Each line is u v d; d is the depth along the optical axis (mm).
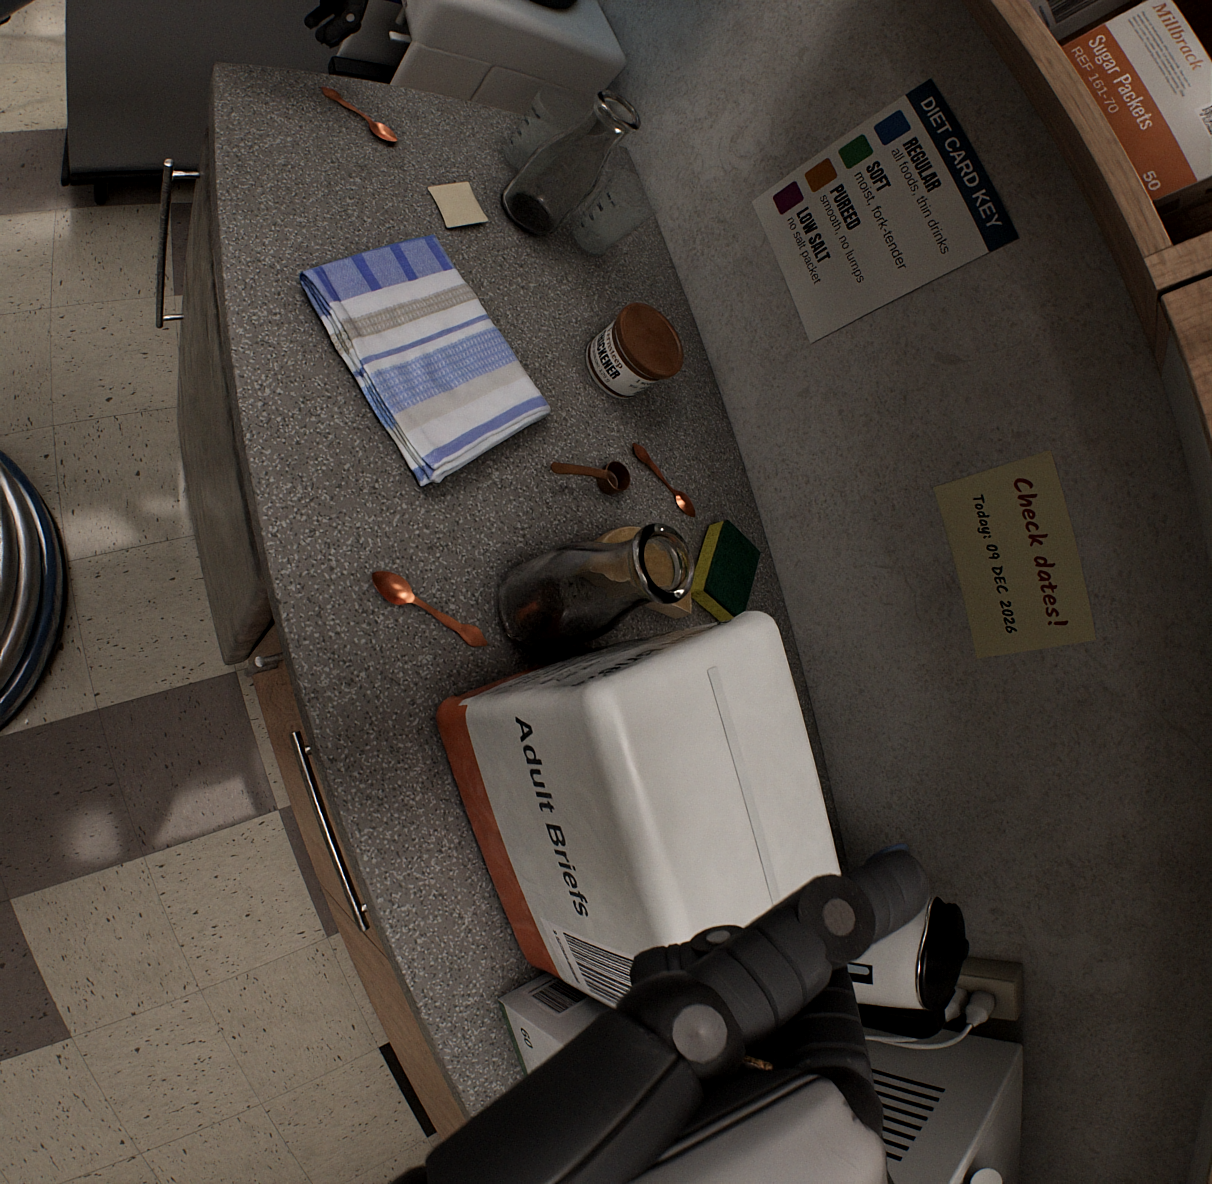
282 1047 1024
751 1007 115
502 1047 454
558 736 338
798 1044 117
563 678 381
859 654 738
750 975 121
